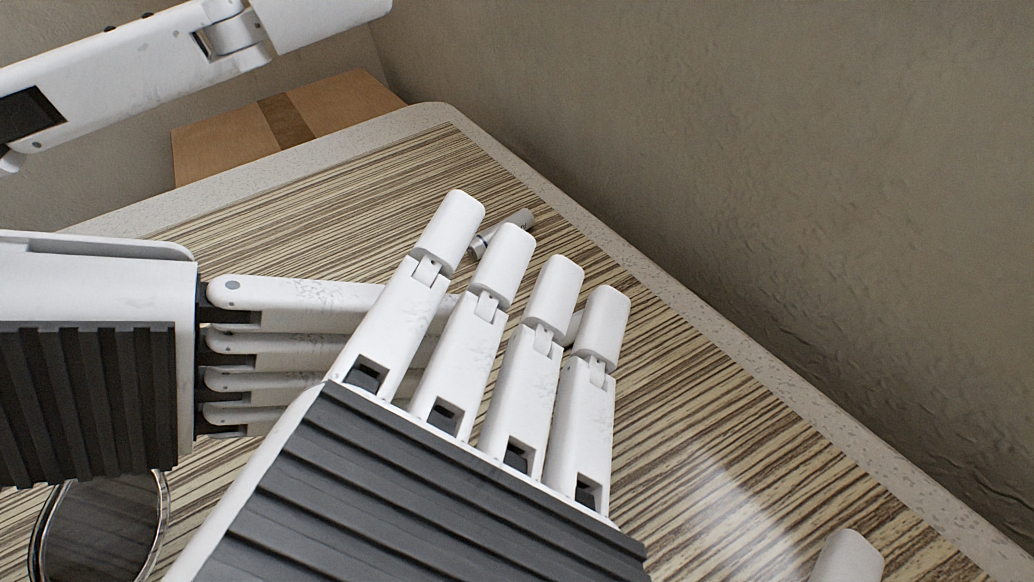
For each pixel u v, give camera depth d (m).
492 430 0.121
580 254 0.320
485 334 0.137
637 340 0.264
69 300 0.122
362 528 0.072
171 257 0.146
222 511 0.071
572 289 0.163
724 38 0.250
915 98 0.187
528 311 0.155
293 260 0.363
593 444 0.132
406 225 0.374
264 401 0.176
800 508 0.193
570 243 0.330
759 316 0.317
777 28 0.223
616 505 0.204
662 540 0.192
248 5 0.816
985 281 0.193
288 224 0.400
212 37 0.108
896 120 0.196
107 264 0.131
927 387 0.235
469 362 0.127
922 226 0.205
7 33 0.705
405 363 0.118
